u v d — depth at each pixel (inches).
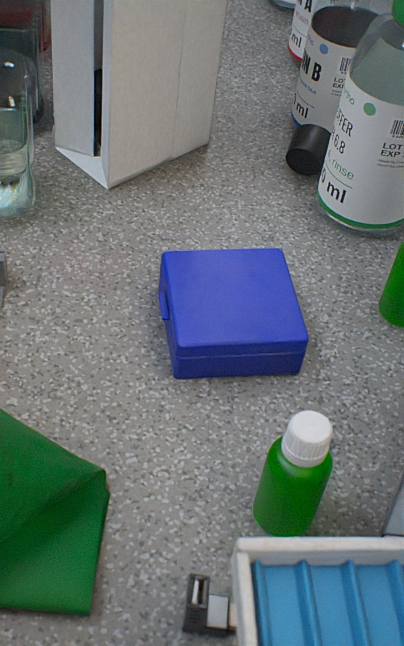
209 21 25.12
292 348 21.65
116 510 19.39
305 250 25.65
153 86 25.22
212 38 25.66
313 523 19.62
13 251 24.52
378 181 24.50
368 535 19.54
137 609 17.92
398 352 23.29
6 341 22.32
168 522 19.30
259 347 21.45
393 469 20.78
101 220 25.71
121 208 26.15
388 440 21.33
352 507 19.98
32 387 21.43
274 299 22.32
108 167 26.07
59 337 22.57
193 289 22.29
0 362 21.86
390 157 23.88
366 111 23.21
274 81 31.50
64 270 24.20
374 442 21.26
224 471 20.32
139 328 23.03
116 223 25.69
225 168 27.89
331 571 14.68
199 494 19.85
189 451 20.60
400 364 23.01
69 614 17.72
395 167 24.13
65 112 26.71
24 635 17.36
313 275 24.97
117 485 19.81
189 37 24.94
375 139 23.59
